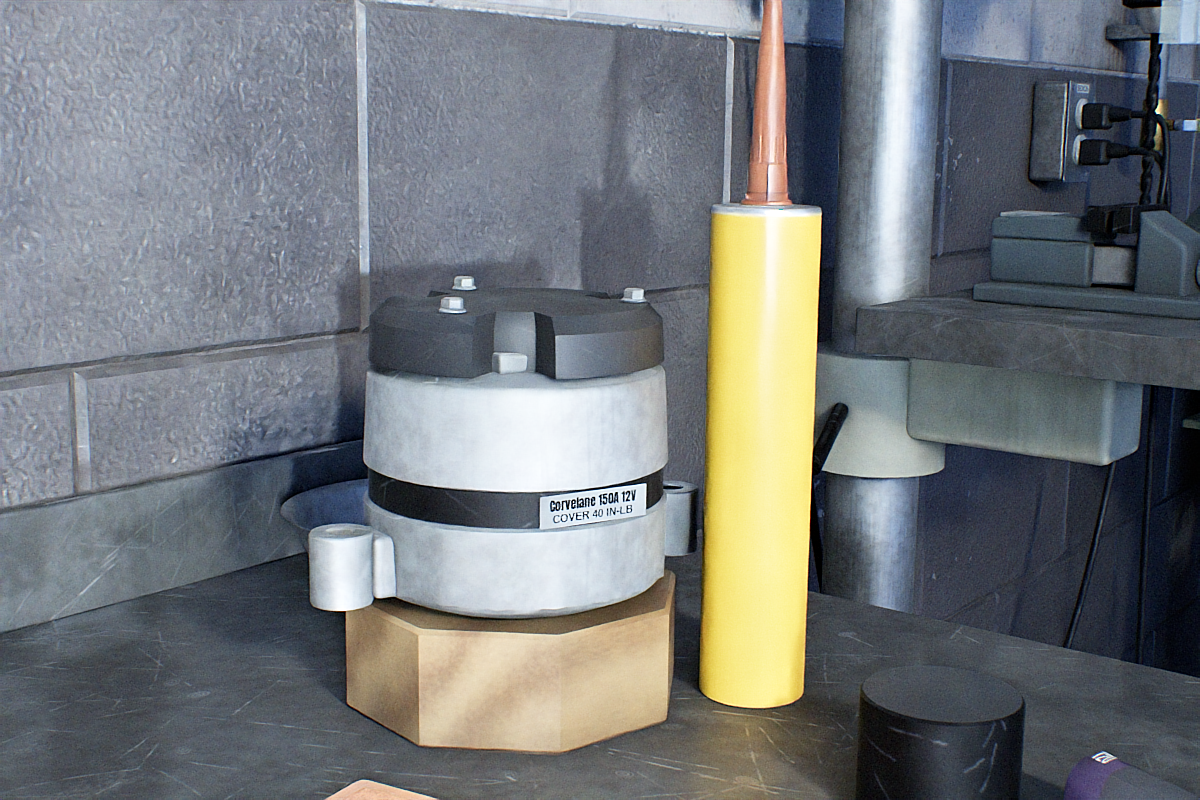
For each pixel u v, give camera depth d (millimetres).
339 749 619
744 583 660
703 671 682
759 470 650
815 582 1437
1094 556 1650
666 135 1166
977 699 559
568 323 602
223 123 839
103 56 775
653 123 1152
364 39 914
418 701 617
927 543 1627
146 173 803
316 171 895
